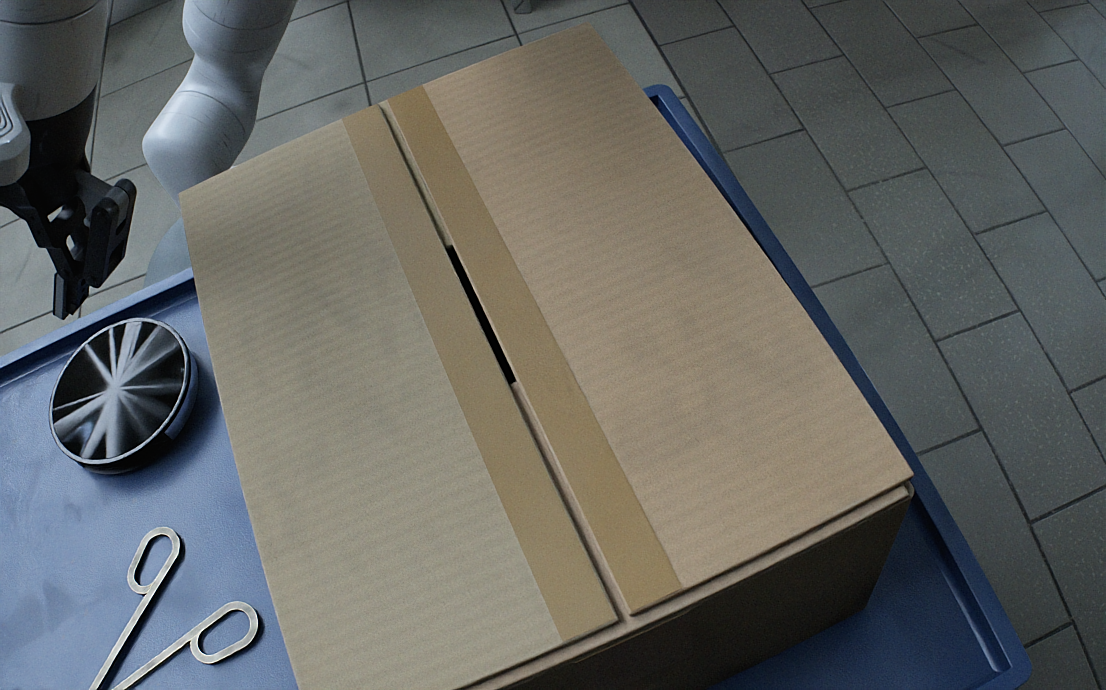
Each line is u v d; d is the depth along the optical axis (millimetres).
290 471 426
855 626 498
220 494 613
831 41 1691
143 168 1835
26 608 589
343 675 371
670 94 716
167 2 2182
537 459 408
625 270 453
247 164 542
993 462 1207
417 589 386
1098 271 1330
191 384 645
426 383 439
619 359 428
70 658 564
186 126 869
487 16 1888
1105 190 1408
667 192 475
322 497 416
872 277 1399
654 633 376
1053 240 1375
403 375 443
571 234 471
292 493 420
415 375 442
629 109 511
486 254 473
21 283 1731
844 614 489
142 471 634
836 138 1558
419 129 530
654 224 465
